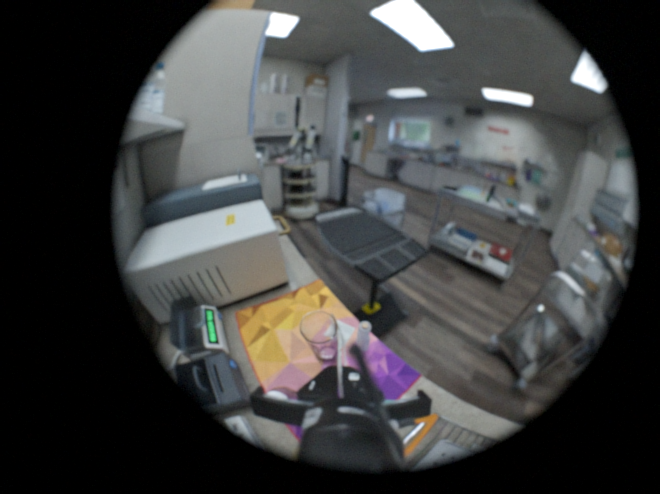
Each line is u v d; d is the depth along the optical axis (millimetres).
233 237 298
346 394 84
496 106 3313
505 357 768
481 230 2939
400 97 5236
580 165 1478
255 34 338
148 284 117
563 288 561
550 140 2524
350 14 1164
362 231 1155
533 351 619
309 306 390
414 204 3893
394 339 1062
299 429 102
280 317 337
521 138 3117
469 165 4407
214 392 78
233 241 293
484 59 1643
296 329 318
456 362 838
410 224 2927
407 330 1141
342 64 2398
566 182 2424
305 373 222
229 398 86
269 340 269
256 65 428
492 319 1165
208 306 239
